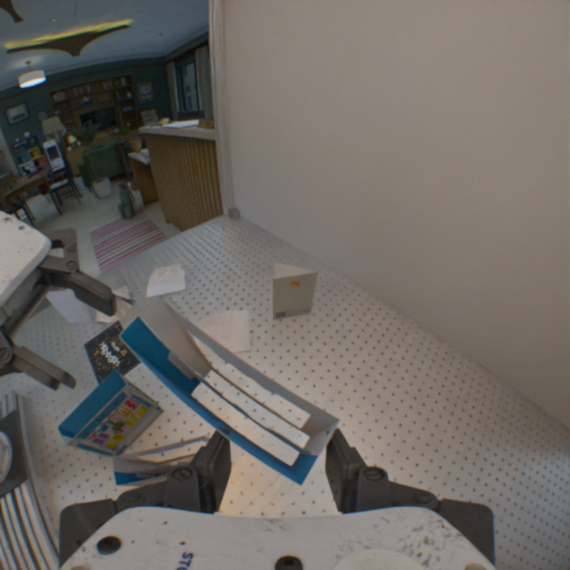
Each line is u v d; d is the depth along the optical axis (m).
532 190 0.259
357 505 0.055
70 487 0.244
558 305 0.291
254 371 0.127
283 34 0.393
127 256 1.941
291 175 0.656
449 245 0.434
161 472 0.290
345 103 0.422
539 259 0.296
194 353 0.220
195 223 1.696
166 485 0.059
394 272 0.579
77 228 2.379
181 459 0.337
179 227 2.063
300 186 0.656
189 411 0.407
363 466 0.084
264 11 0.371
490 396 0.424
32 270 0.108
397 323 0.594
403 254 0.533
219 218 0.959
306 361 0.509
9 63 1.288
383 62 0.315
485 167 0.304
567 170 0.197
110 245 2.074
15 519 0.135
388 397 0.446
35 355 0.089
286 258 0.773
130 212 2.422
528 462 0.290
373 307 0.633
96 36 1.847
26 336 0.461
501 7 0.126
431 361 0.507
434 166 0.374
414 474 0.324
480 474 0.300
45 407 0.341
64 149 3.868
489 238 0.360
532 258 0.306
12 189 1.979
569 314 0.275
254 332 0.560
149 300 0.611
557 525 0.161
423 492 0.058
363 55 0.329
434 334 0.567
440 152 0.351
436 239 0.451
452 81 0.260
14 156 2.928
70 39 1.572
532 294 0.330
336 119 0.461
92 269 1.797
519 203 0.287
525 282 0.334
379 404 0.435
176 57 3.781
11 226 0.101
